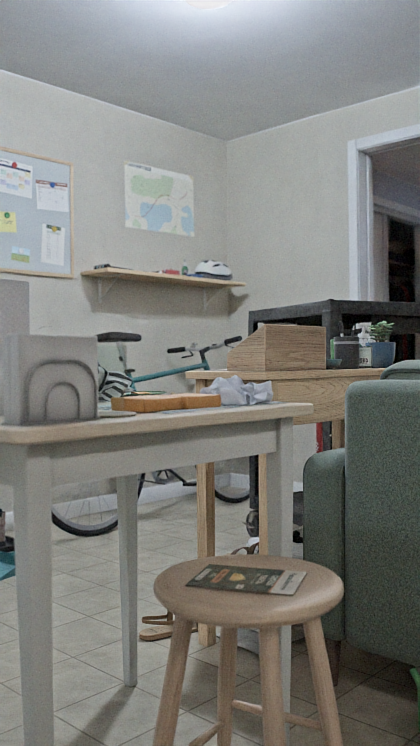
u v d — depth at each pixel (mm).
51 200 3654
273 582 1162
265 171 4438
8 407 986
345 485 1684
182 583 1172
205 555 2023
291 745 1489
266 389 1435
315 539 1721
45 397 1006
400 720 1585
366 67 3466
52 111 3665
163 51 3272
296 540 2144
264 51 3282
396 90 3768
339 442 2527
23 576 1003
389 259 6359
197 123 4296
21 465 996
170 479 3686
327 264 4137
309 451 4258
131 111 4058
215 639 2050
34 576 998
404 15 2923
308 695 1719
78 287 3801
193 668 1885
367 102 3923
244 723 1587
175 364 4334
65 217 3720
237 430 1333
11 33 3054
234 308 4644
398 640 1573
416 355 6070
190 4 2688
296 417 1945
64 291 3736
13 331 1194
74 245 3779
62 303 3727
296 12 2903
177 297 4342
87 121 3830
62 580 2668
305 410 1406
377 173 5399
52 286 3681
